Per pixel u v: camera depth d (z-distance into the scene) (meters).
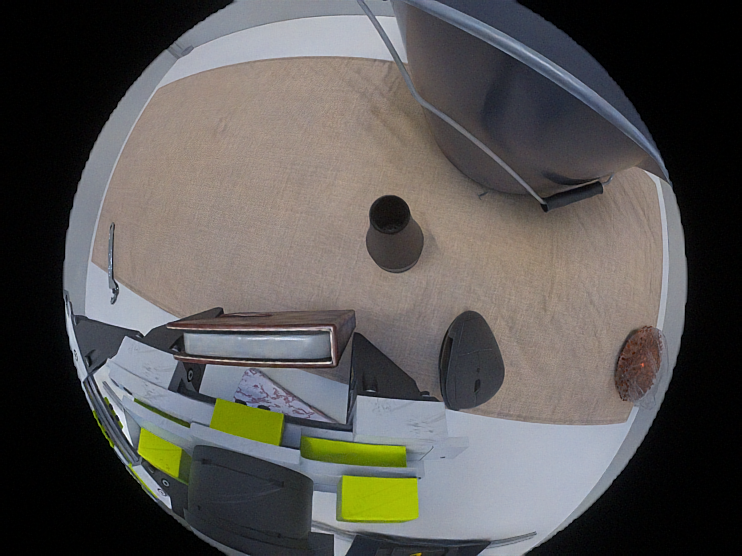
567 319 0.329
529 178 0.231
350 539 0.318
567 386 0.323
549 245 0.336
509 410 0.330
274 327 0.109
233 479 0.080
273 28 0.404
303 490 0.096
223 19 0.332
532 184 0.247
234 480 0.080
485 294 0.342
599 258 0.327
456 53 0.125
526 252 0.339
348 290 0.357
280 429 0.101
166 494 0.103
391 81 0.368
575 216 0.334
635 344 0.274
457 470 0.332
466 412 0.336
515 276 0.339
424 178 0.356
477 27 0.081
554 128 0.132
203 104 0.402
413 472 0.107
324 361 0.111
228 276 0.365
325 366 0.108
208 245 0.380
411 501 0.093
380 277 0.354
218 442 0.088
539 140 0.156
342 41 0.383
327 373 0.354
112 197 0.420
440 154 0.356
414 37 0.145
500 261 0.342
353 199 0.363
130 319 0.394
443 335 0.344
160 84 0.436
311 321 0.126
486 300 0.341
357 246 0.359
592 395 0.316
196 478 0.078
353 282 0.357
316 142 0.372
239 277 0.363
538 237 0.338
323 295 0.360
